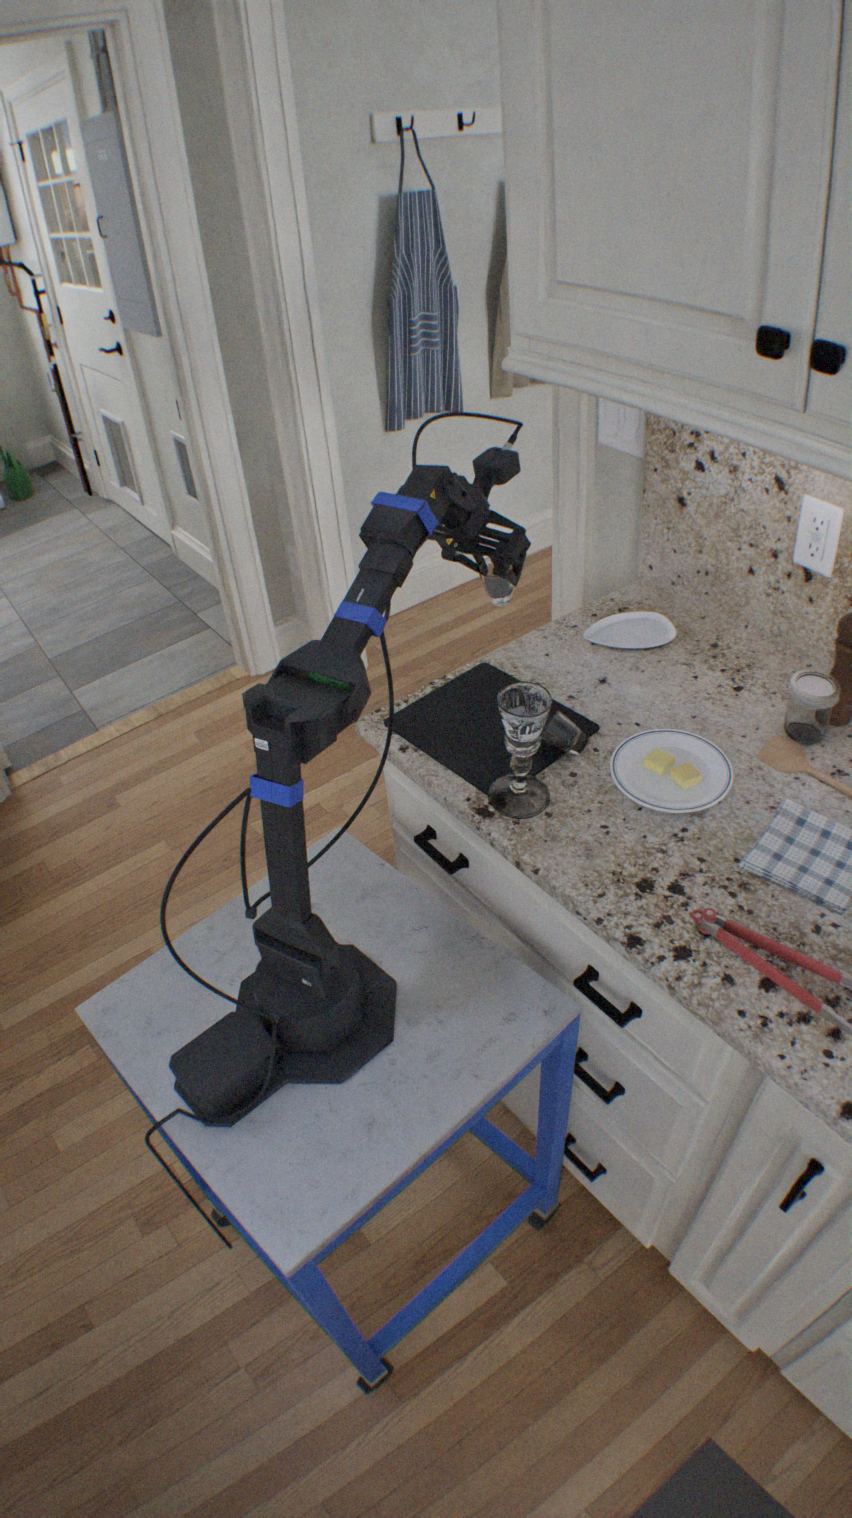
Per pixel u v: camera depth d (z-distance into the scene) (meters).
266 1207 0.873
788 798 1.100
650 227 0.823
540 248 0.961
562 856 1.056
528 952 1.220
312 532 2.621
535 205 0.927
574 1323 1.398
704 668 1.331
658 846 1.055
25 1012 1.999
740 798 1.107
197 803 2.548
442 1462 1.226
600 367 1.008
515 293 1.029
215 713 2.884
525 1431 1.257
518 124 0.878
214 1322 1.431
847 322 0.705
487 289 2.788
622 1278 1.454
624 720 1.246
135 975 1.125
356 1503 1.178
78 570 3.834
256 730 0.829
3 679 3.172
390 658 3.053
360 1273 1.500
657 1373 1.311
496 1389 1.318
